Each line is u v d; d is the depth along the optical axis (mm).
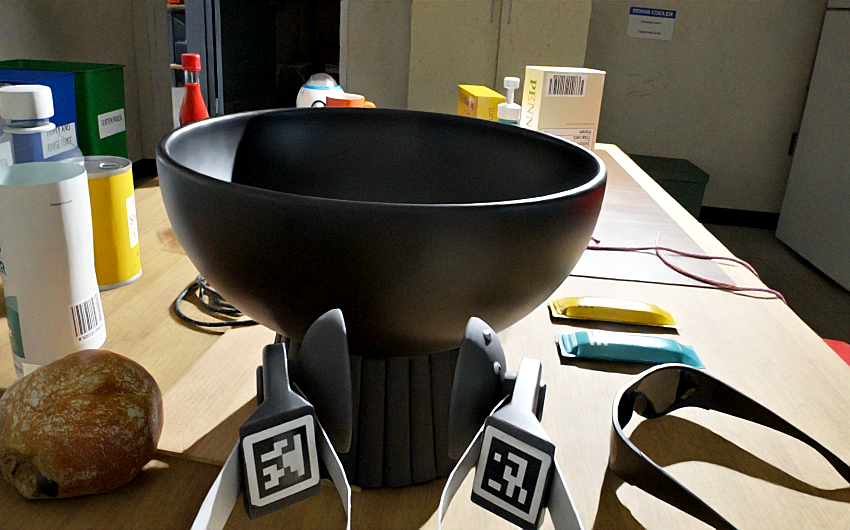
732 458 437
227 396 459
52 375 358
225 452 402
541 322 617
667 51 3452
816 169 3089
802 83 3457
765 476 420
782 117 3526
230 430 423
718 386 469
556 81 1032
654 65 3481
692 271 770
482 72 3152
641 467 381
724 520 346
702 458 435
